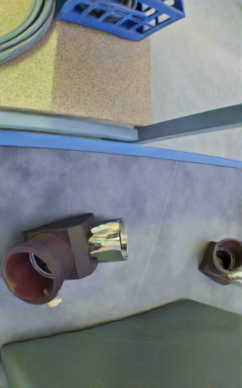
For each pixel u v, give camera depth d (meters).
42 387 0.133
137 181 0.265
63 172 0.221
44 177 0.212
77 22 0.618
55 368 0.157
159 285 0.283
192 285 0.314
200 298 0.324
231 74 1.441
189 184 0.308
